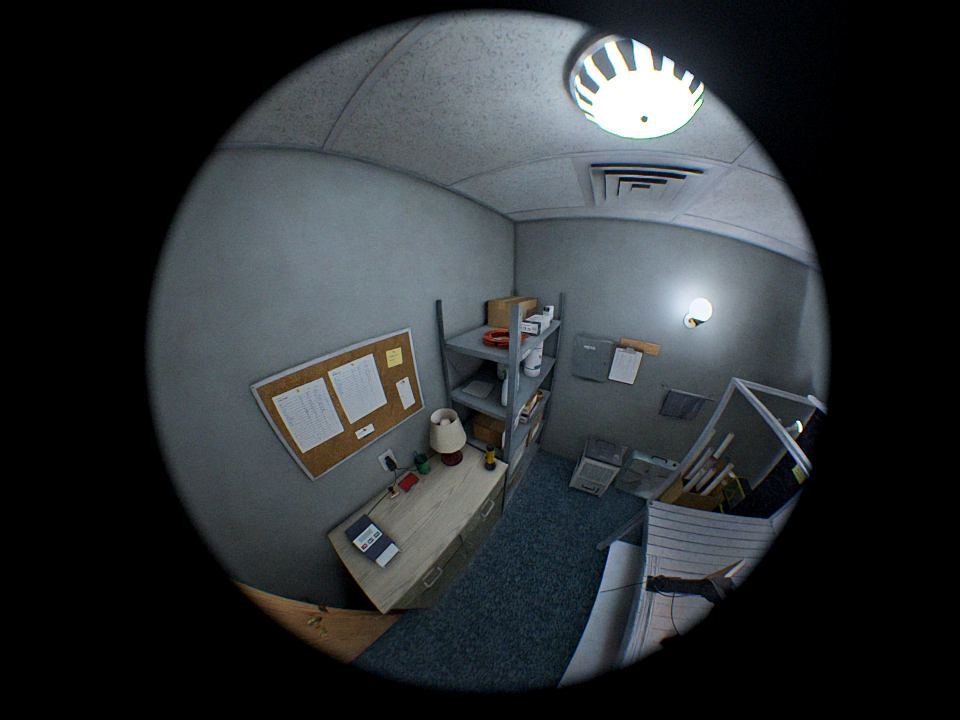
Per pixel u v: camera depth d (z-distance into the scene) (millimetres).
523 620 561
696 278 826
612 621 363
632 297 1148
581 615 522
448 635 456
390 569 447
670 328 1044
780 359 486
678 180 362
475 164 573
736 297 668
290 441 422
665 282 973
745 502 463
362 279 594
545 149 449
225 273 211
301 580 318
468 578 871
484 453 1103
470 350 915
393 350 765
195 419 158
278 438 395
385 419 781
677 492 997
